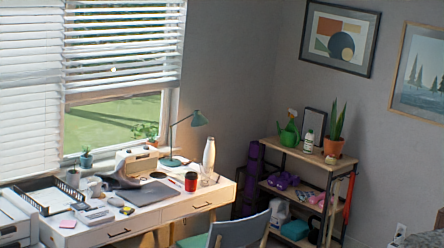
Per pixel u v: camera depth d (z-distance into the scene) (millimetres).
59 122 3580
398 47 4071
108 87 3753
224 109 4559
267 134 5003
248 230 3331
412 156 4113
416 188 4127
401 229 4222
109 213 3260
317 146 4563
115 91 3780
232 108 4621
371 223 4419
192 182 3642
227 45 4385
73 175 3536
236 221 3262
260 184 4667
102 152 3959
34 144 3481
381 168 4295
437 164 3995
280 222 4686
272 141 4583
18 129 3399
